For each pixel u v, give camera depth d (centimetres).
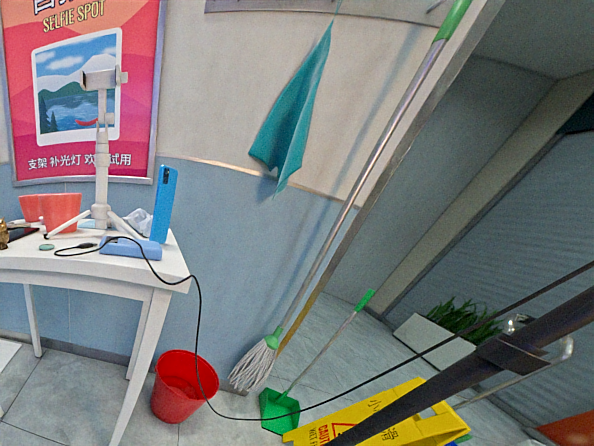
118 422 60.0
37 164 58.9
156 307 32.4
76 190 63.0
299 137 21.3
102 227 39.9
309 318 159.7
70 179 59.4
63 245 36.7
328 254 38.1
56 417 94.2
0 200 73.6
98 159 29.7
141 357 40.8
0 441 86.0
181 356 88.3
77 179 58.7
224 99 26.7
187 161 43.3
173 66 25.3
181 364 90.7
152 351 38.8
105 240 31.6
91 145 49.4
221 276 64.1
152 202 57.2
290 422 78.4
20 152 56.6
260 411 86.3
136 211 44.7
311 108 16.8
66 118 44.3
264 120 25.9
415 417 22.8
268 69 17.8
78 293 94.7
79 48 27.3
